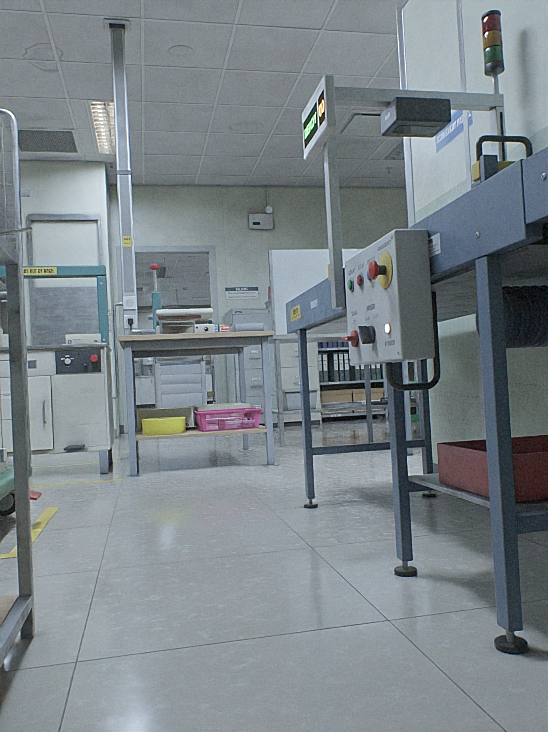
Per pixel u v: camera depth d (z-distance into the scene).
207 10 4.063
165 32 4.289
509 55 2.090
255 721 0.914
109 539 2.091
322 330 2.477
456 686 0.986
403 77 2.896
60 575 1.703
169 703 0.980
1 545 2.084
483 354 1.134
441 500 2.455
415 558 1.691
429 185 2.701
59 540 2.113
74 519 2.453
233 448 4.908
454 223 1.211
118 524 2.319
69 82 4.910
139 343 3.642
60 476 3.764
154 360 9.604
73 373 3.775
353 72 4.983
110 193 7.353
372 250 1.429
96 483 3.396
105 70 4.759
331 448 2.465
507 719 0.885
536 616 1.250
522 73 2.025
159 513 2.486
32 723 0.941
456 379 2.545
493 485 1.121
